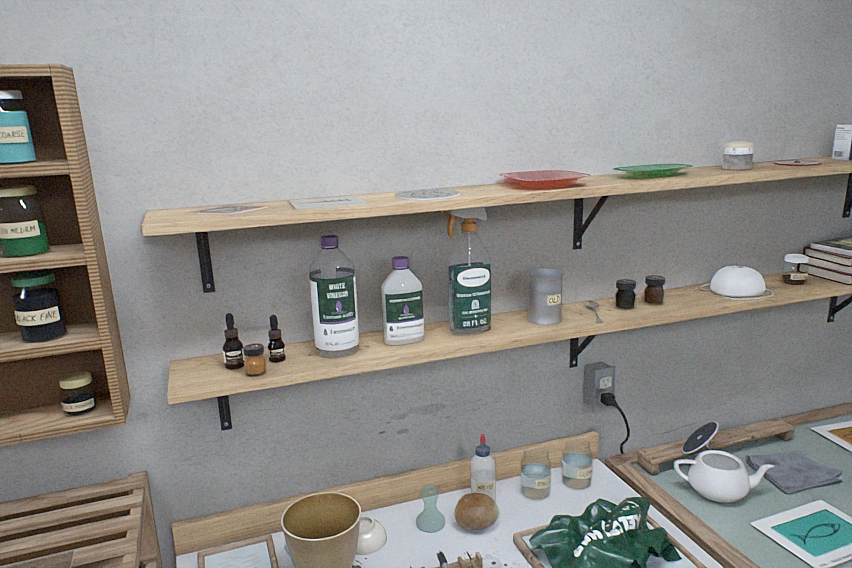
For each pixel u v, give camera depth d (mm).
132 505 1222
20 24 1088
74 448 1287
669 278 1659
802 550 1335
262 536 1391
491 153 1415
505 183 1428
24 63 1103
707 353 1764
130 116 1173
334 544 1175
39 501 1239
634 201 1566
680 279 1671
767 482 1579
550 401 1635
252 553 1352
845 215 1793
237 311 1322
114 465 1320
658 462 1606
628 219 1574
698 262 1676
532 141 1440
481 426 1586
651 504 1528
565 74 1425
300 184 1299
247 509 1408
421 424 1530
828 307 1868
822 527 1403
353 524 1282
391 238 1390
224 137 1232
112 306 1213
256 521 1416
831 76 1662
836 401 1978
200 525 1377
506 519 1457
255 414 1390
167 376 1310
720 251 1690
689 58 1516
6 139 1037
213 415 1361
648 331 1680
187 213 1167
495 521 1417
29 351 1110
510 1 1345
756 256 1734
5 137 1036
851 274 1640
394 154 1346
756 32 1557
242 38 1200
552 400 1636
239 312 1324
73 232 1184
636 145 1529
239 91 1220
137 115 1176
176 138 1206
